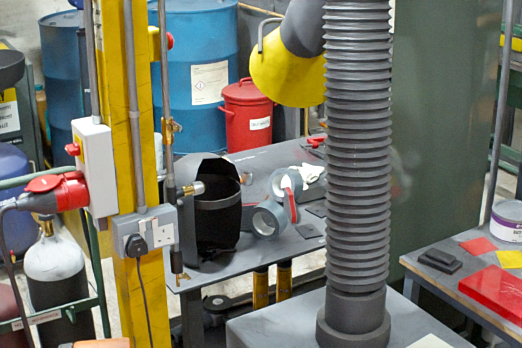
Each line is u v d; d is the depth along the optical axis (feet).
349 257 5.228
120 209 5.120
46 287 6.818
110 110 4.806
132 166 5.051
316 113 19.054
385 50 4.901
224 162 6.613
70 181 4.951
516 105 14.078
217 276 6.396
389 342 5.671
